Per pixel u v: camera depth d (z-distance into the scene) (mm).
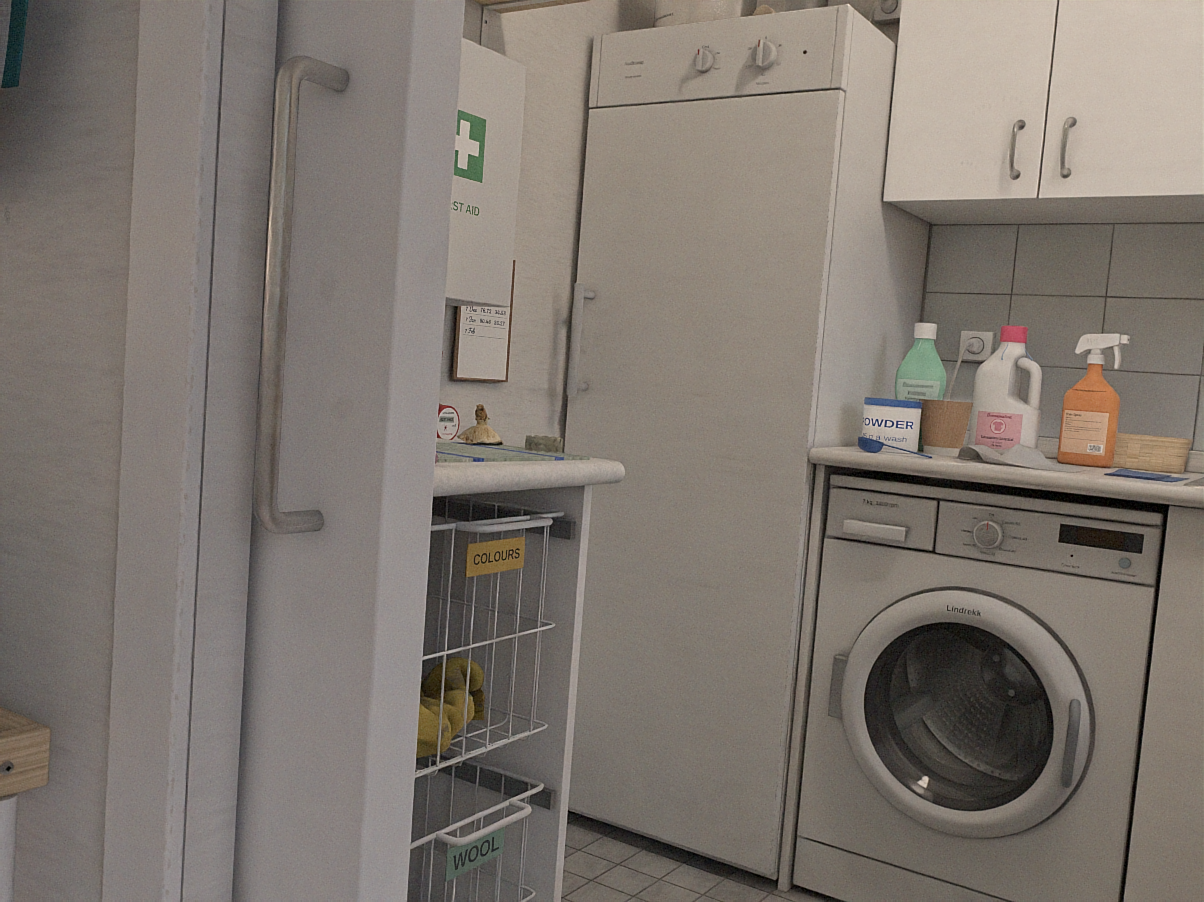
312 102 617
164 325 610
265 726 650
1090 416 2245
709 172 2277
